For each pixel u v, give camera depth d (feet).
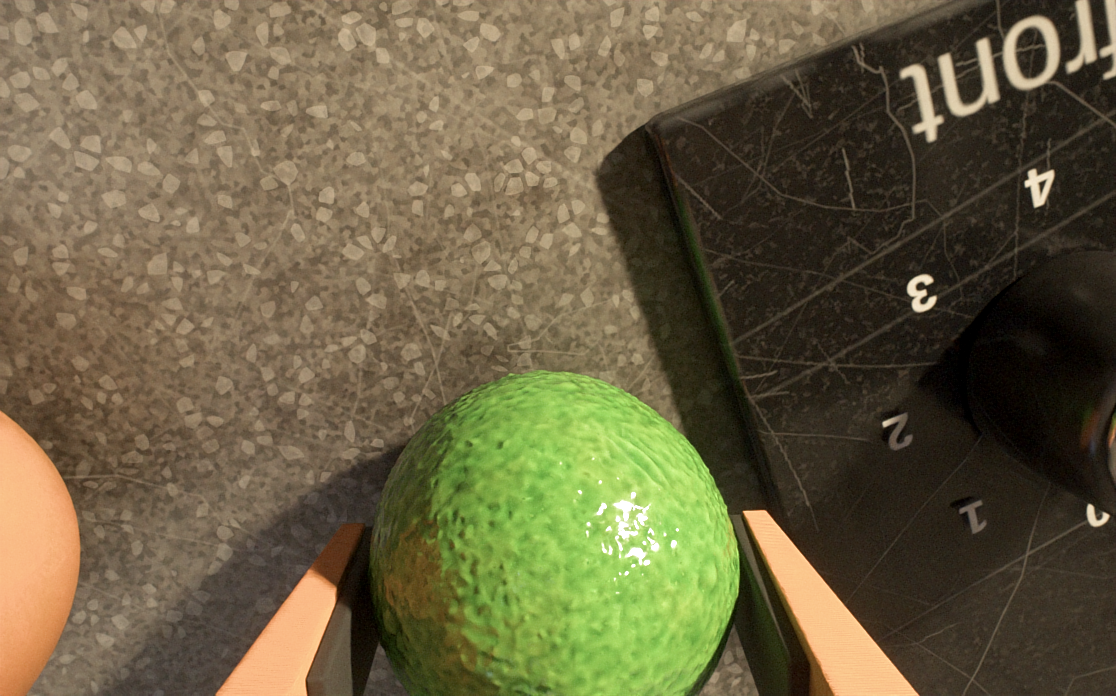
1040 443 0.396
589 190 0.405
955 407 0.445
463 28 0.376
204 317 0.396
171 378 0.402
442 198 0.396
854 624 0.304
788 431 0.435
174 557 0.428
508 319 0.417
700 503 0.328
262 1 0.361
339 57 0.372
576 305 0.420
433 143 0.388
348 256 0.397
